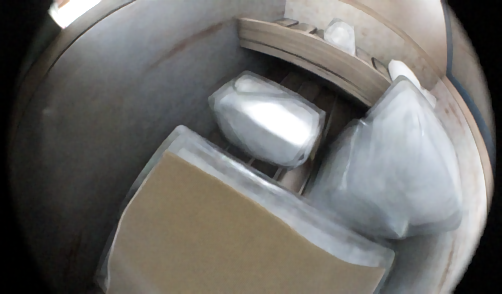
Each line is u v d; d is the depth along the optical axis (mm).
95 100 110
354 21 264
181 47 198
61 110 58
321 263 150
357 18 247
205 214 185
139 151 240
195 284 136
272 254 161
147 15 102
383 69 283
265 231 177
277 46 276
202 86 318
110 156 174
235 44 319
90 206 143
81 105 90
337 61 223
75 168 104
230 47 311
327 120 490
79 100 83
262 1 263
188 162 211
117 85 134
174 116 291
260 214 188
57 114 53
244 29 273
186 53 218
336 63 228
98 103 117
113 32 78
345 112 517
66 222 77
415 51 163
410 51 182
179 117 307
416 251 110
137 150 234
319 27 371
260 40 283
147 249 151
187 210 186
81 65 62
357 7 210
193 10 157
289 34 234
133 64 140
